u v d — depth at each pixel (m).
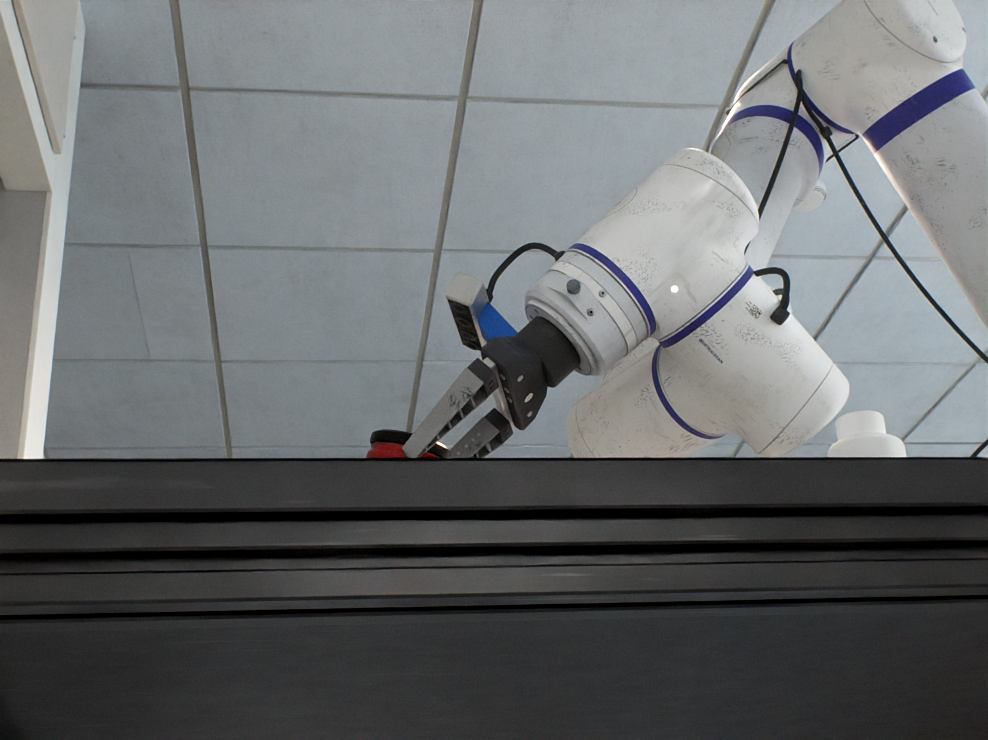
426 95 2.958
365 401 4.275
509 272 3.634
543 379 1.052
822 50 1.456
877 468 0.729
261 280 3.580
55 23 2.273
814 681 1.068
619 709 1.108
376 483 0.679
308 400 4.240
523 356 1.003
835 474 0.723
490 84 2.925
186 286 3.580
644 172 3.262
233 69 2.823
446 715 1.084
